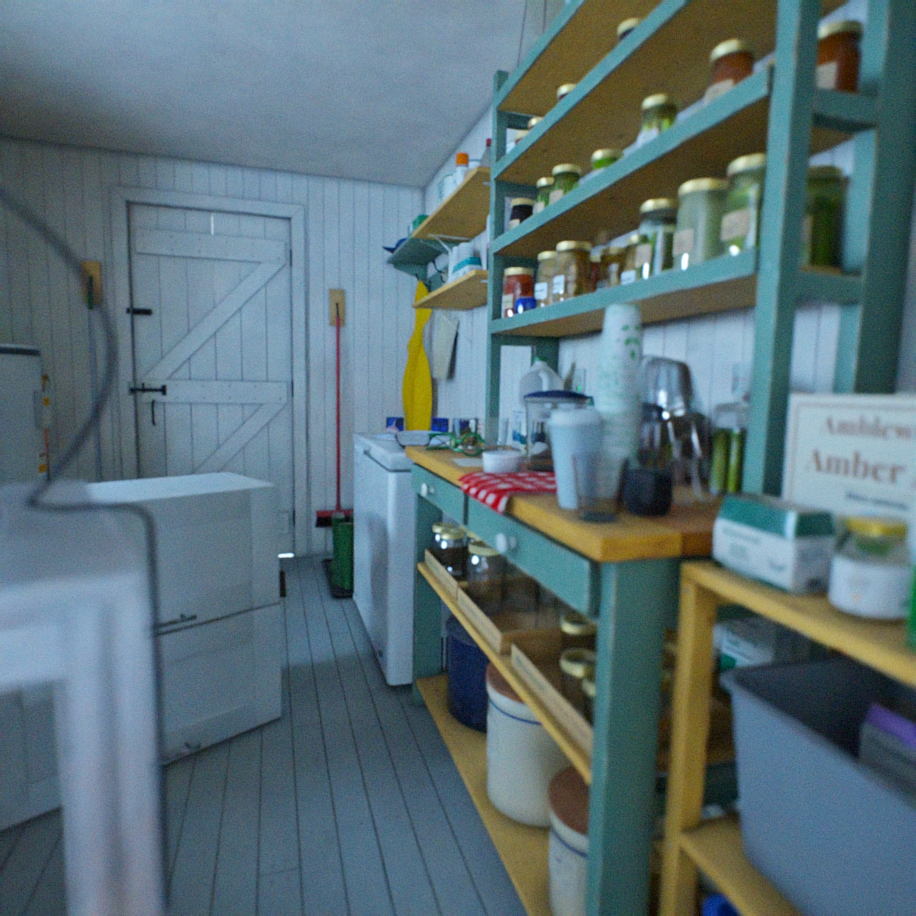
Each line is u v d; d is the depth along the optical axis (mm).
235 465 3634
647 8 1377
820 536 709
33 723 1470
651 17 1113
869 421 730
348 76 2418
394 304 3794
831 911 672
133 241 3339
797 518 704
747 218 952
